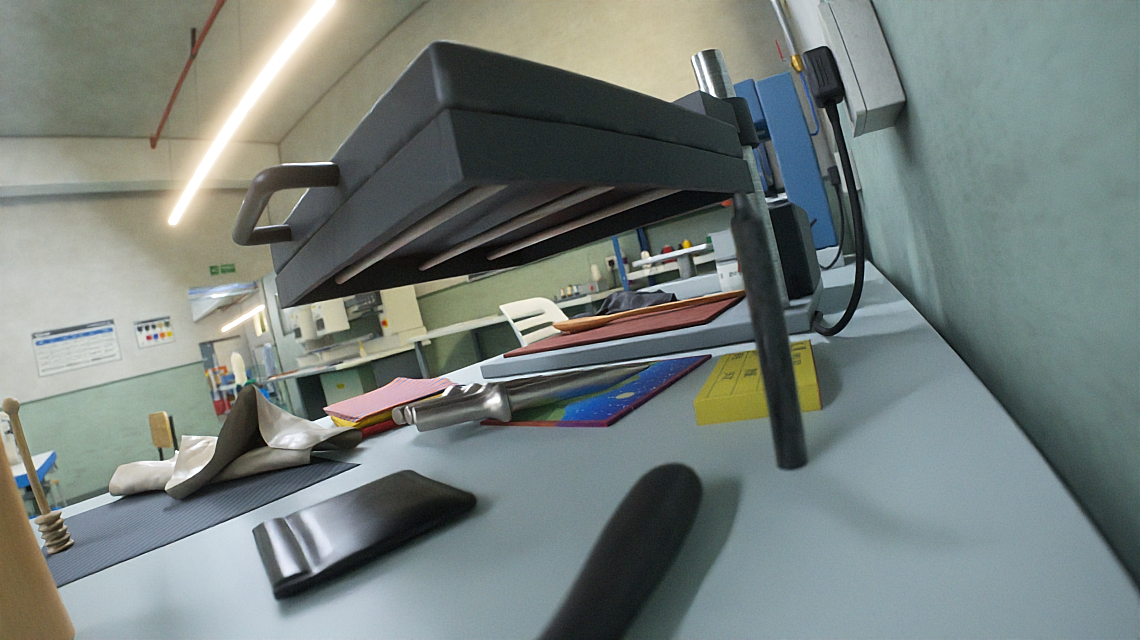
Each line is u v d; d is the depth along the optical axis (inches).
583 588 4.02
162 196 176.71
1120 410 2.93
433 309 161.78
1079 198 3.25
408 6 142.24
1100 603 2.12
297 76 160.73
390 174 7.92
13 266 118.57
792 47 51.49
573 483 8.13
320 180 9.23
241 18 116.12
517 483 8.73
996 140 5.06
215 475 12.03
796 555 4.42
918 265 14.57
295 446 12.10
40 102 101.02
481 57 7.12
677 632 3.81
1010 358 6.24
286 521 7.96
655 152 10.71
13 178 107.23
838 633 3.16
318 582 5.68
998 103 4.62
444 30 139.95
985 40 4.33
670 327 19.90
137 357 159.85
